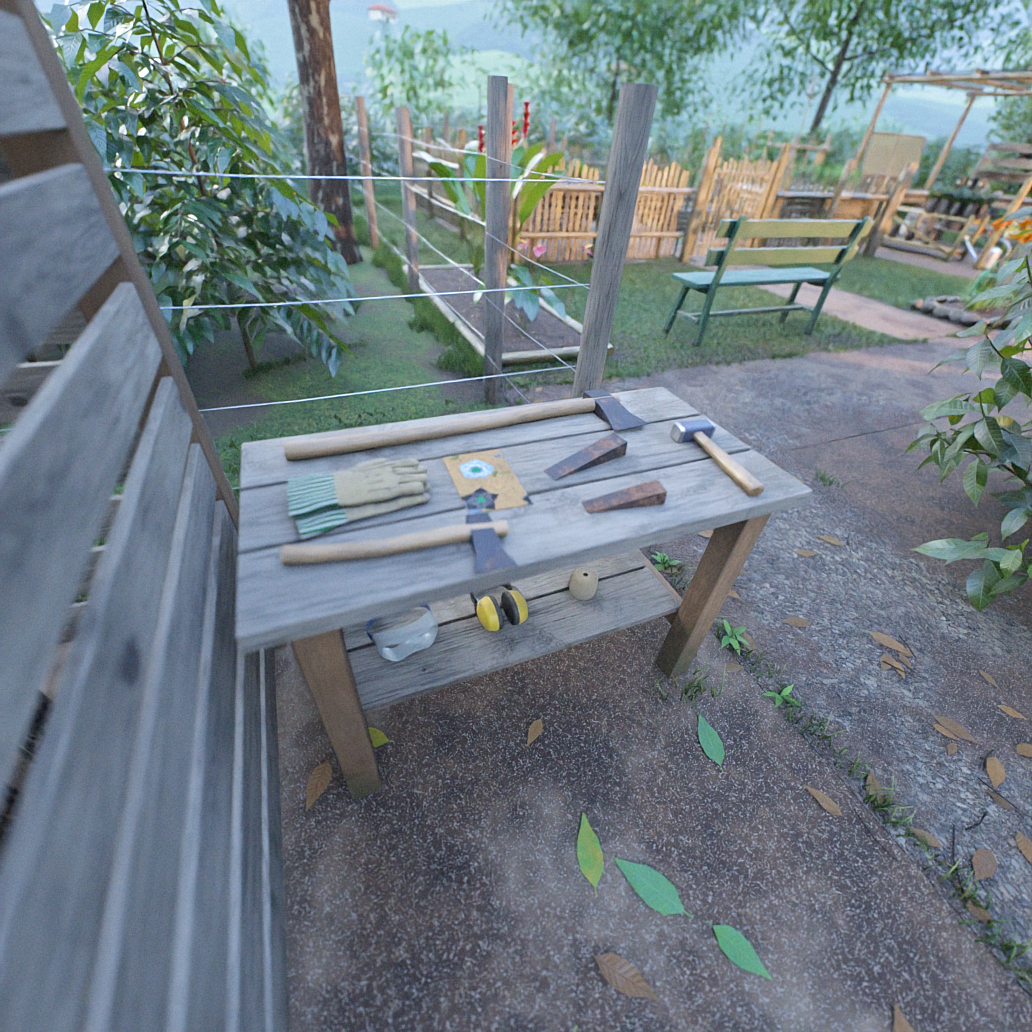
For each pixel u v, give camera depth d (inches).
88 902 14.20
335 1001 34.25
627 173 51.72
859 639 62.33
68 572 16.87
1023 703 56.40
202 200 85.89
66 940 13.04
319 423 96.97
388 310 155.67
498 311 95.65
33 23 23.97
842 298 204.95
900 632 63.65
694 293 196.19
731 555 42.81
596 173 207.73
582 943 37.50
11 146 25.28
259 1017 25.03
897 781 48.51
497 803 44.86
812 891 41.02
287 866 40.18
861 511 84.52
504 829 43.24
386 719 50.45
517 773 47.04
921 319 186.26
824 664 58.98
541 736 50.04
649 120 49.42
